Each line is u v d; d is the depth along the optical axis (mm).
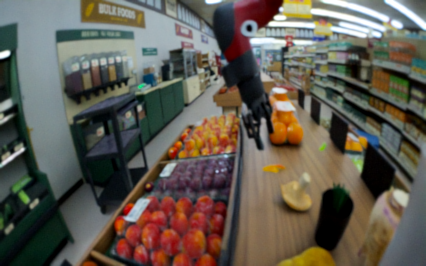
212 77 10636
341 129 520
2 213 723
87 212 1868
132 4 3612
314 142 626
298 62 7744
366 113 2686
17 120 1131
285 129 628
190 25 7980
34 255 879
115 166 2341
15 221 747
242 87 442
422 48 708
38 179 1250
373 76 2151
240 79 431
